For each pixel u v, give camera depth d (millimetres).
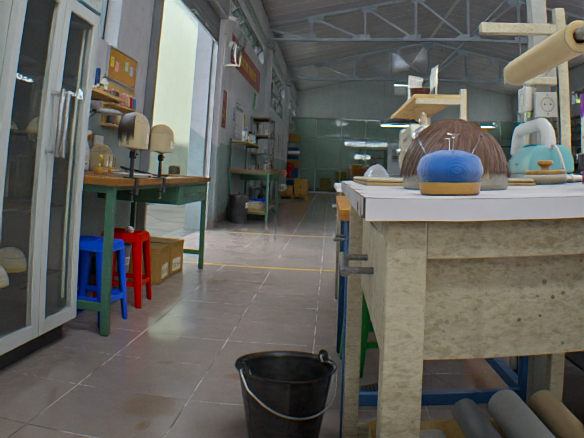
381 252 652
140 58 5241
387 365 526
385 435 505
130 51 4966
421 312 541
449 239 566
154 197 3975
